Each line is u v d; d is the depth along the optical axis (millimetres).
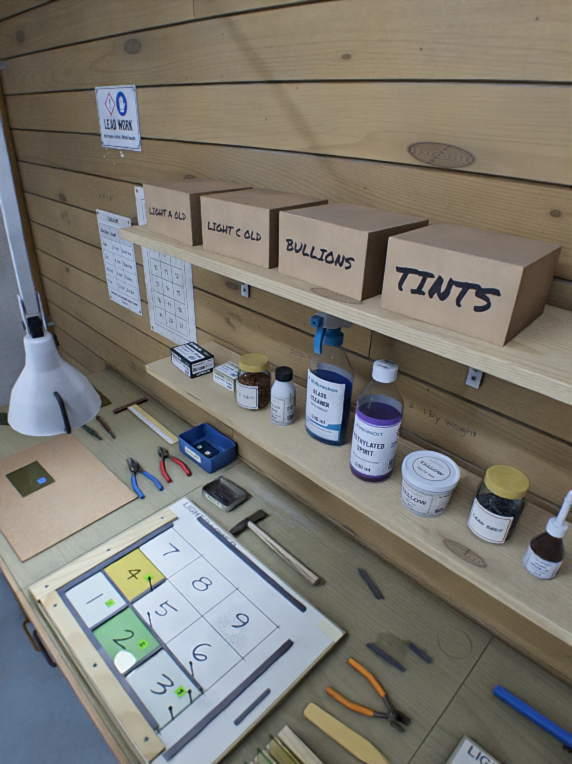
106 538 1108
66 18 1226
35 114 1550
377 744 750
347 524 1129
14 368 2097
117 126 1225
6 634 1799
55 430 785
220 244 795
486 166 638
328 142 801
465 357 520
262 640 886
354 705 793
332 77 751
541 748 742
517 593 616
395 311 597
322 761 728
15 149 1773
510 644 900
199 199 821
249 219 728
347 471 823
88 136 1352
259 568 1021
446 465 737
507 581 633
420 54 644
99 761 1445
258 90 865
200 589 978
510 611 873
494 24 568
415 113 680
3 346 2028
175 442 1427
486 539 683
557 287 629
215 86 936
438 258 533
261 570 1016
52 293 2006
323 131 800
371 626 935
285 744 725
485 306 516
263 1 788
